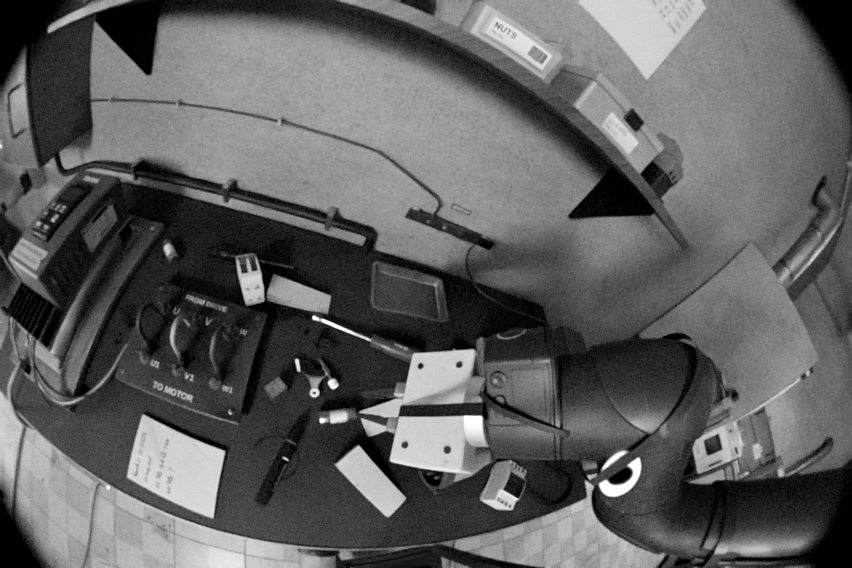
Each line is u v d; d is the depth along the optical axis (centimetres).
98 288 23.6
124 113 24.5
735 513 6.2
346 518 29.5
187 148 37.6
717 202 48.8
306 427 35.4
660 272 75.2
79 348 17.6
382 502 32.7
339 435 37.1
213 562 44.5
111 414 18.5
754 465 112.6
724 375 62.4
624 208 42.9
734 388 56.2
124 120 25.7
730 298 66.5
